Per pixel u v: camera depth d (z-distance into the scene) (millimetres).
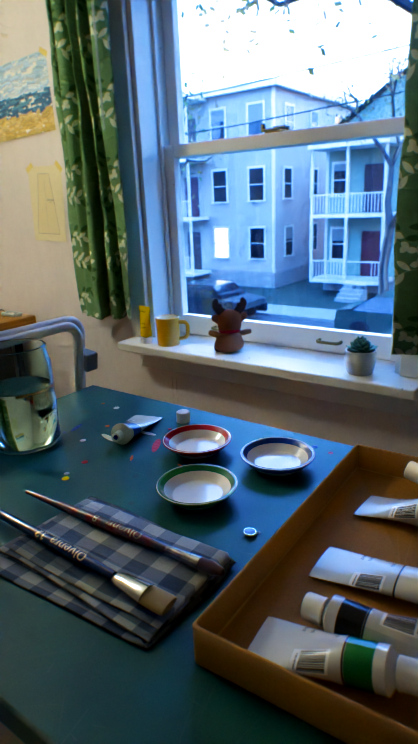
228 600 365
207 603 391
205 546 441
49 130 1963
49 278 2200
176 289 1949
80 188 1824
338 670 306
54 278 2181
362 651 305
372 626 327
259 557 397
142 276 1863
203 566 404
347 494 521
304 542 451
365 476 553
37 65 1913
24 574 426
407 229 1235
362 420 1537
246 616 373
